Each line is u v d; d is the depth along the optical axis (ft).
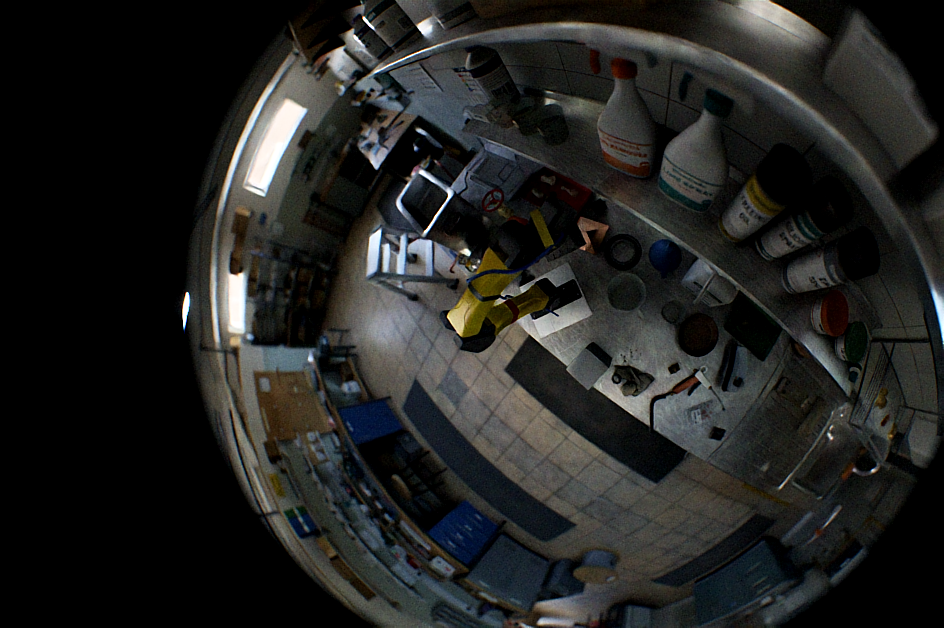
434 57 1.475
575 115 1.486
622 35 0.282
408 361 6.531
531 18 0.347
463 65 1.540
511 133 1.582
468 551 3.035
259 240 3.307
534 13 0.357
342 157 6.087
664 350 2.410
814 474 1.785
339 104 4.454
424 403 6.164
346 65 1.856
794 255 1.036
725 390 2.085
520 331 5.819
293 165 3.790
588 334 2.605
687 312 2.416
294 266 5.798
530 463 5.229
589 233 2.599
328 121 4.510
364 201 8.402
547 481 5.050
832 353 0.867
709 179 0.874
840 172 0.509
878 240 0.475
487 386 5.795
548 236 1.327
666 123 1.210
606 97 1.292
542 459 5.191
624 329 2.534
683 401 2.271
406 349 6.617
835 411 1.620
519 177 3.101
